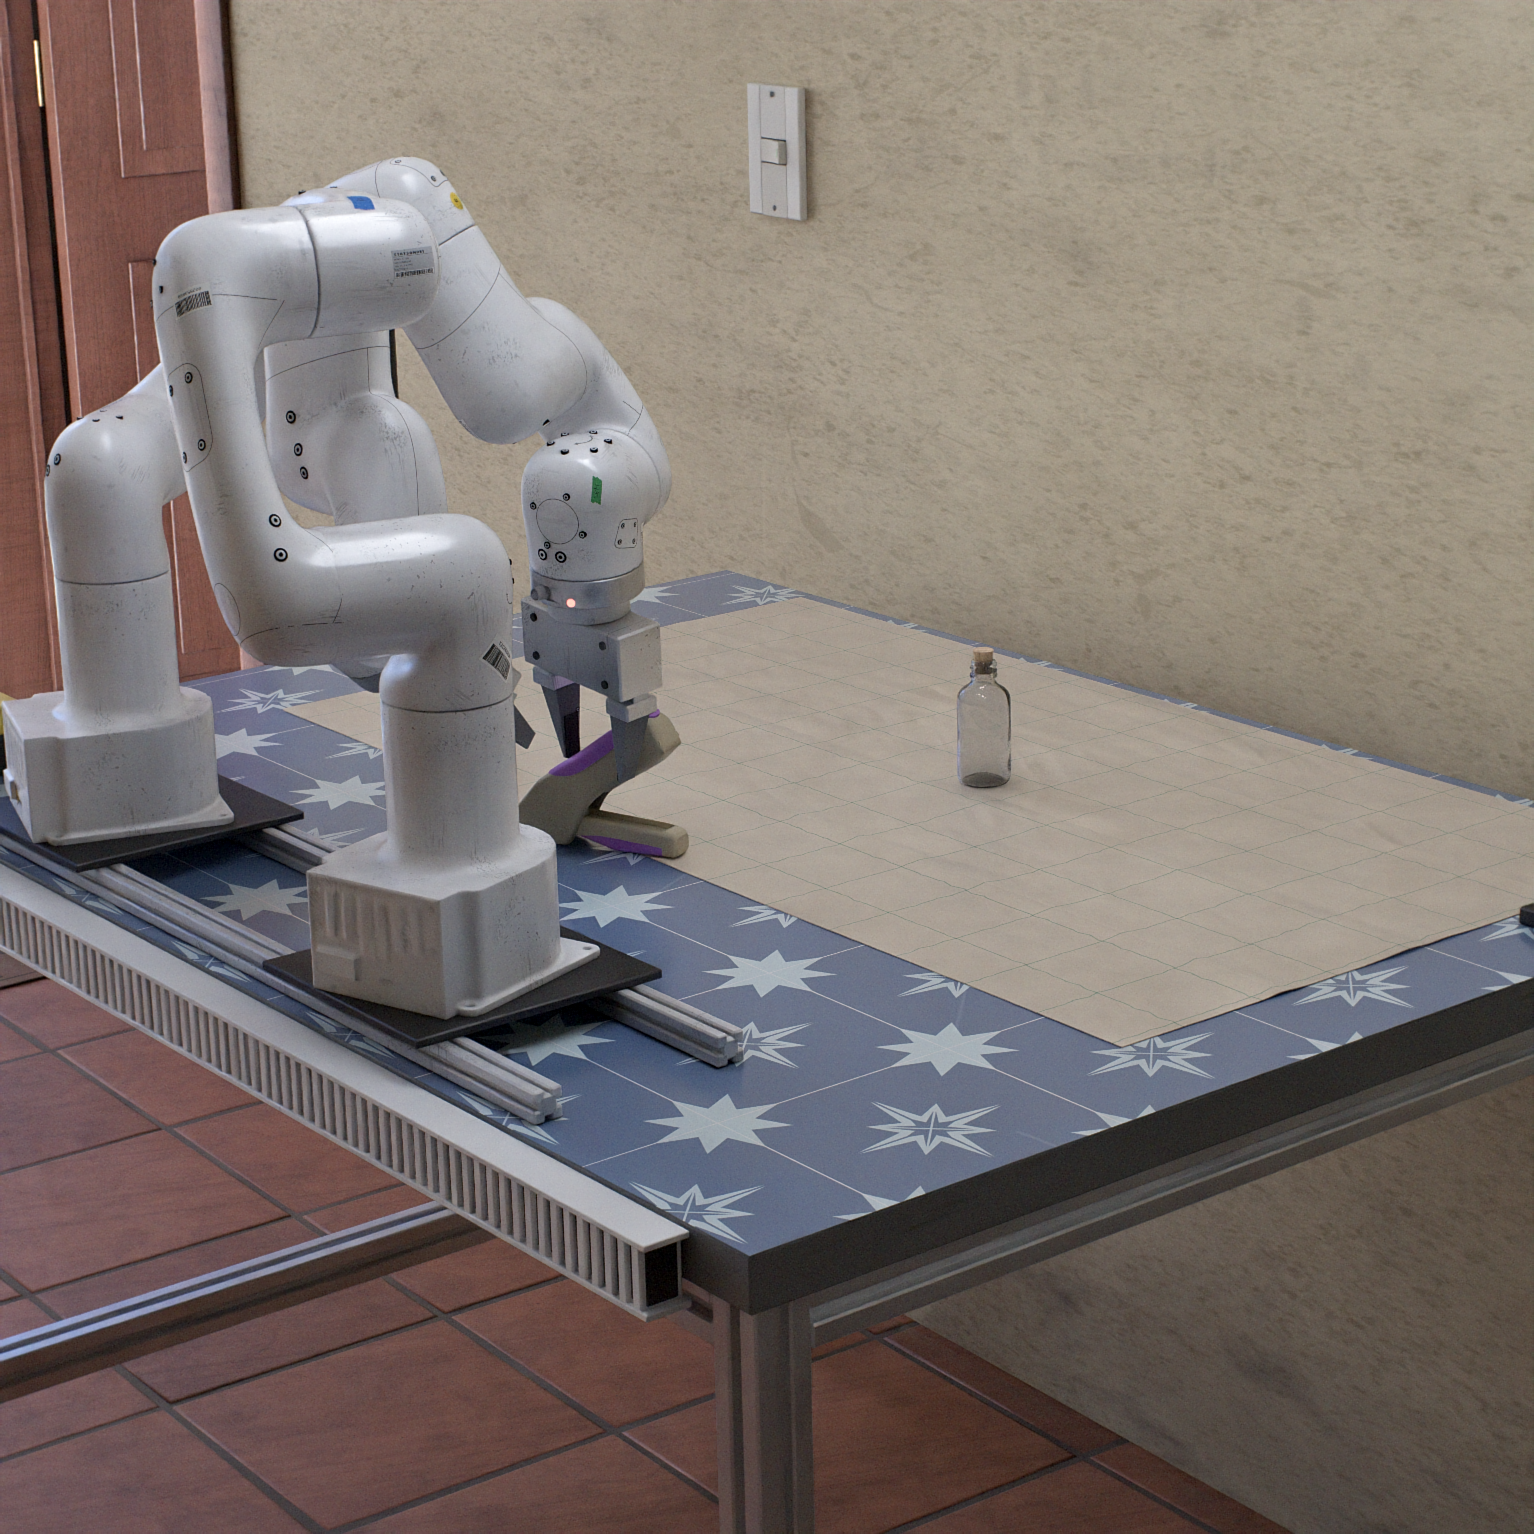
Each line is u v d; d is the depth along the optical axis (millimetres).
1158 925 2226
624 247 3408
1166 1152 1947
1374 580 2650
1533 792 2558
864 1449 3110
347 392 2139
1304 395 2674
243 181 4036
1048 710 2710
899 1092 1969
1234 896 2274
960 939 2209
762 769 2576
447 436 3763
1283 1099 2000
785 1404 1826
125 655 2362
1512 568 2532
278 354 2139
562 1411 3194
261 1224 3610
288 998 2138
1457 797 2471
